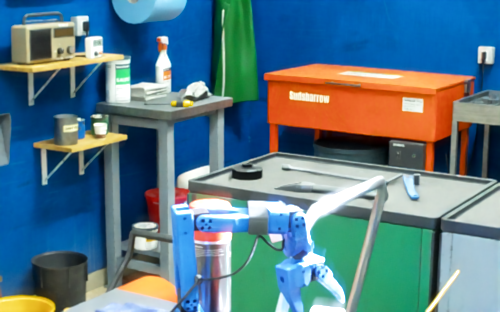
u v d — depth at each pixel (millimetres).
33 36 3867
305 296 2490
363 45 5242
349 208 2386
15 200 4118
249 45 5315
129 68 4461
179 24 4982
